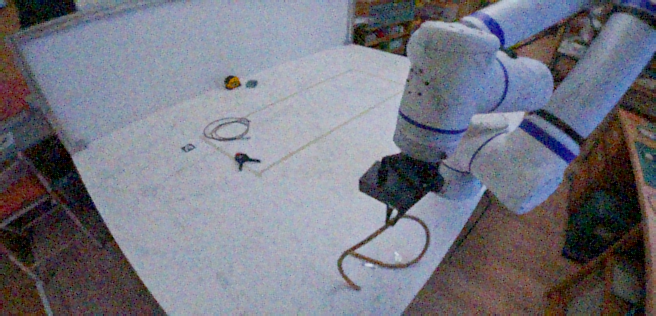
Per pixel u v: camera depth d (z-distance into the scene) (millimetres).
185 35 1157
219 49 1326
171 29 1093
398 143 401
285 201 819
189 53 1220
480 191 839
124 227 730
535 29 449
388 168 376
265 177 899
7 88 1255
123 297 1207
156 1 946
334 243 706
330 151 1003
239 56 1436
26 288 1155
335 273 639
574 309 961
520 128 582
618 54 405
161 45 1101
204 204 807
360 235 724
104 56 944
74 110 954
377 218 768
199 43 1230
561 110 504
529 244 1436
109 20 884
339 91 1381
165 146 1035
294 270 646
